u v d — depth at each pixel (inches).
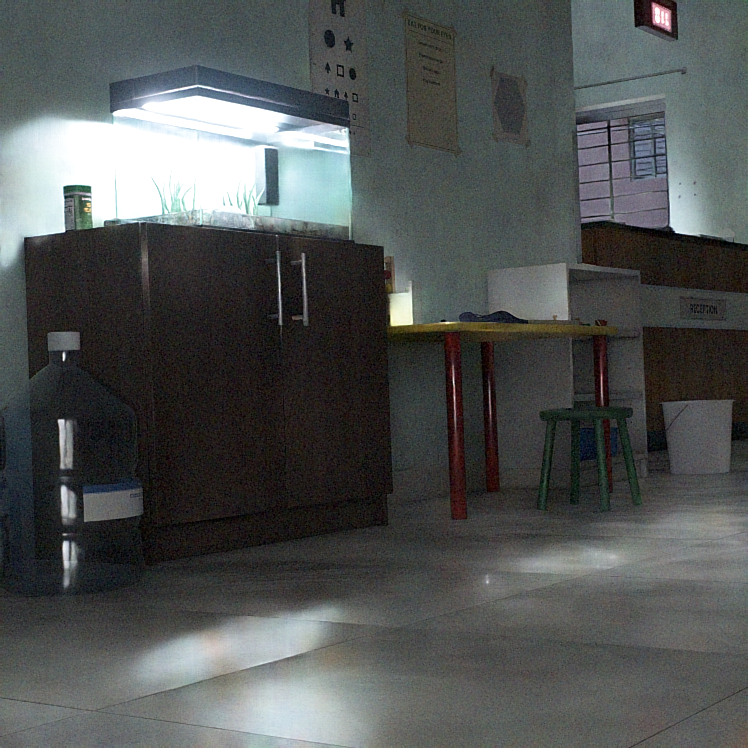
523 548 119.67
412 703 62.21
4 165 125.40
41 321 124.75
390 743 55.32
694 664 68.31
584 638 76.44
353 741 55.86
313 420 134.26
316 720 59.68
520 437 187.24
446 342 148.39
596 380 175.89
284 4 158.18
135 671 71.98
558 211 208.28
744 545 115.76
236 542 127.46
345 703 62.72
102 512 100.39
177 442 119.26
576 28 364.77
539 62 205.30
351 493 138.66
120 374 119.17
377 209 171.19
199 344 121.90
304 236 138.65
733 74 340.64
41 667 74.06
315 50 162.07
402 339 165.53
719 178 343.04
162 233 118.74
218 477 123.22
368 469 141.09
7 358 124.86
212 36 148.27
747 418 312.93
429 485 177.36
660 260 279.01
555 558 111.98
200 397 121.75
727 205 341.96
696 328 292.06
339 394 137.70
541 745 54.12
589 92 362.88
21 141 127.06
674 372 282.40
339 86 165.52
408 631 80.72
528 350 186.36
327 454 135.81
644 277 272.78
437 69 183.10
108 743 57.03
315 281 135.30
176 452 119.12
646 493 173.06
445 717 59.32
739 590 91.43
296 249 133.15
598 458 146.17
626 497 168.20
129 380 118.56
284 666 71.78
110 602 97.03
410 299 156.97
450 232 184.24
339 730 57.77
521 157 200.02
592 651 72.60
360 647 76.27
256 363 127.88
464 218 187.14
